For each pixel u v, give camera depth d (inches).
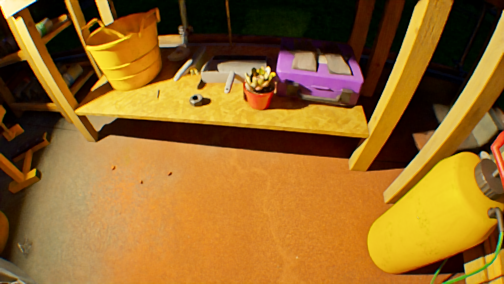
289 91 29.37
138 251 25.48
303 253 25.26
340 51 31.16
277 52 39.18
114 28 33.48
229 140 37.51
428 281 20.06
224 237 27.07
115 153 36.25
